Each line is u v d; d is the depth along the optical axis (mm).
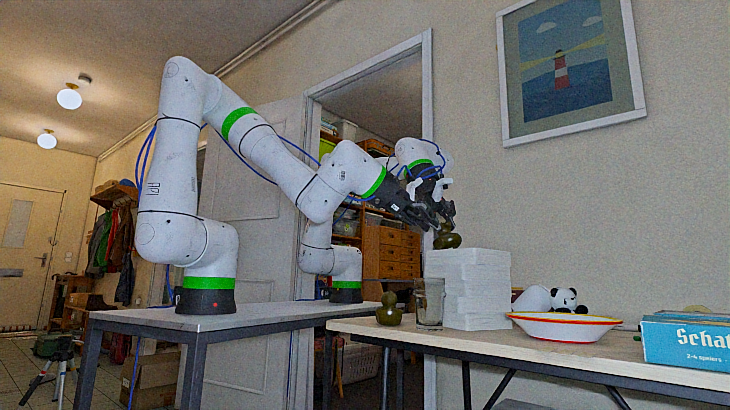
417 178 1064
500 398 1328
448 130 1673
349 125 4147
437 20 1828
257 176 2432
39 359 3627
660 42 1192
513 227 1403
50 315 5229
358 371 3152
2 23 2944
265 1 2630
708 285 1020
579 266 1235
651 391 571
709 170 1060
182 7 2712
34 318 5431
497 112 1529
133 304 3932
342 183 929
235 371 2197
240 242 2386
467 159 1583
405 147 1210
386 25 2067
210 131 2752
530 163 1402
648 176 1152
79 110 4475
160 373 2415
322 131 3742
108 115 4592
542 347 657
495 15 1614
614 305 1153
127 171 4940
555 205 1317
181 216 844
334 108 4232
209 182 2643
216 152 2673
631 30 1234
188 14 2782
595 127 1261
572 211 1278
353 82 2219
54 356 1924
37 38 3120
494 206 1467
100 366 3422
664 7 1202
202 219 924
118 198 4946
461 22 1729
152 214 818
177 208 840
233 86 3234
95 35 3059
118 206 4780
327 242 1547
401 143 1226
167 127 877
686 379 506
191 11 2750
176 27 2932
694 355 512
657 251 1106
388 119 4477
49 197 5722
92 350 915
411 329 858
